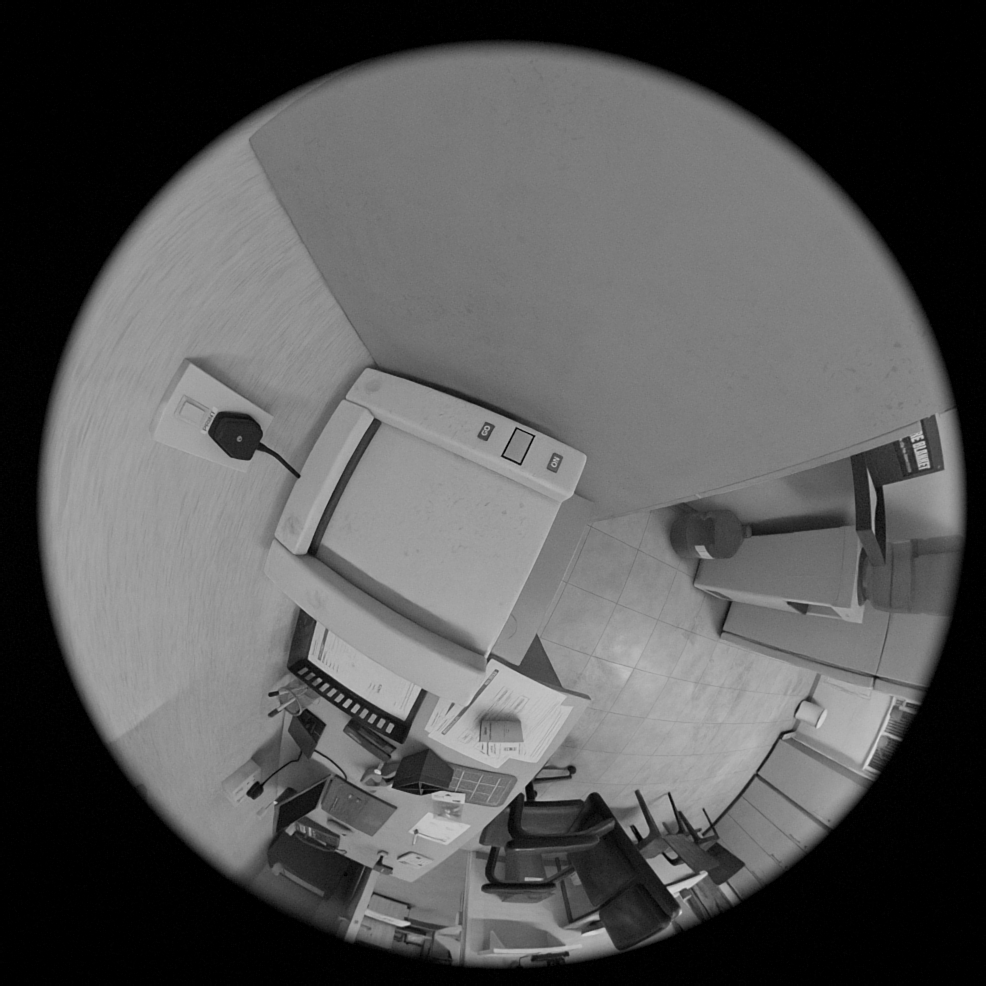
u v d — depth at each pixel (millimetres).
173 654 116
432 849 306
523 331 202
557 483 289
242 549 254
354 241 130
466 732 427
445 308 205
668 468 293
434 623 305
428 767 353
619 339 162
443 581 315
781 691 1005
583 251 104
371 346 325
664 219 60
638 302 122
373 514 328
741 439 170
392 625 261
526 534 328
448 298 190
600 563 1226
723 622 1159
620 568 1222
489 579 317
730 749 928
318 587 260
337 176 58
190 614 157
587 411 278
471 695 244
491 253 129
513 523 330
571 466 293
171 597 127
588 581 1209
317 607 255
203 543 180
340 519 325
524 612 498
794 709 930
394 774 357
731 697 1045
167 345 65
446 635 302
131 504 71
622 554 1235
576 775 974
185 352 87
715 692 1064
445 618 307
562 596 1195
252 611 292
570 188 65
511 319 193
